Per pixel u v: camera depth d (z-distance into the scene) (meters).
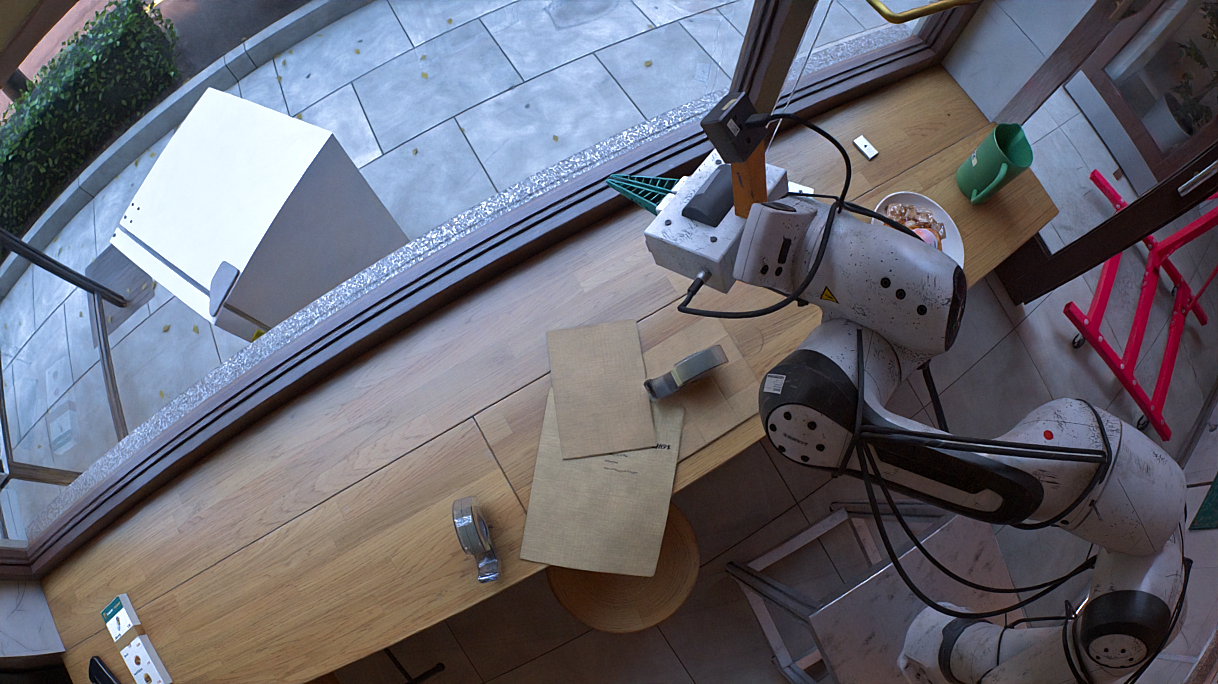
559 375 0.929
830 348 0.452
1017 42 0.894
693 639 1.588
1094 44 0.952
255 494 0.873
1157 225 1.085
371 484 0.886
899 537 1.664
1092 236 1.358
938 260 0.405
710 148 0.985
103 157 1.863
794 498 1.700
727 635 1.591
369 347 0.934
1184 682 0.721
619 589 1.089
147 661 0.745
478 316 0.959
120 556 0.822
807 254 0.454
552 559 0.861
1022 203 1.045
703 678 1.555
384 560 0.856
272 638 0.808
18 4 0.130
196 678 0.772
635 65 2.083
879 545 1.659
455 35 2.123
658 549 0.883
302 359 0.874
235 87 2.083
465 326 0.954
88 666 0.741
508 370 0.937
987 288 1.884
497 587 0.851
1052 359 1.820
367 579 0.846
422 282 0.908
